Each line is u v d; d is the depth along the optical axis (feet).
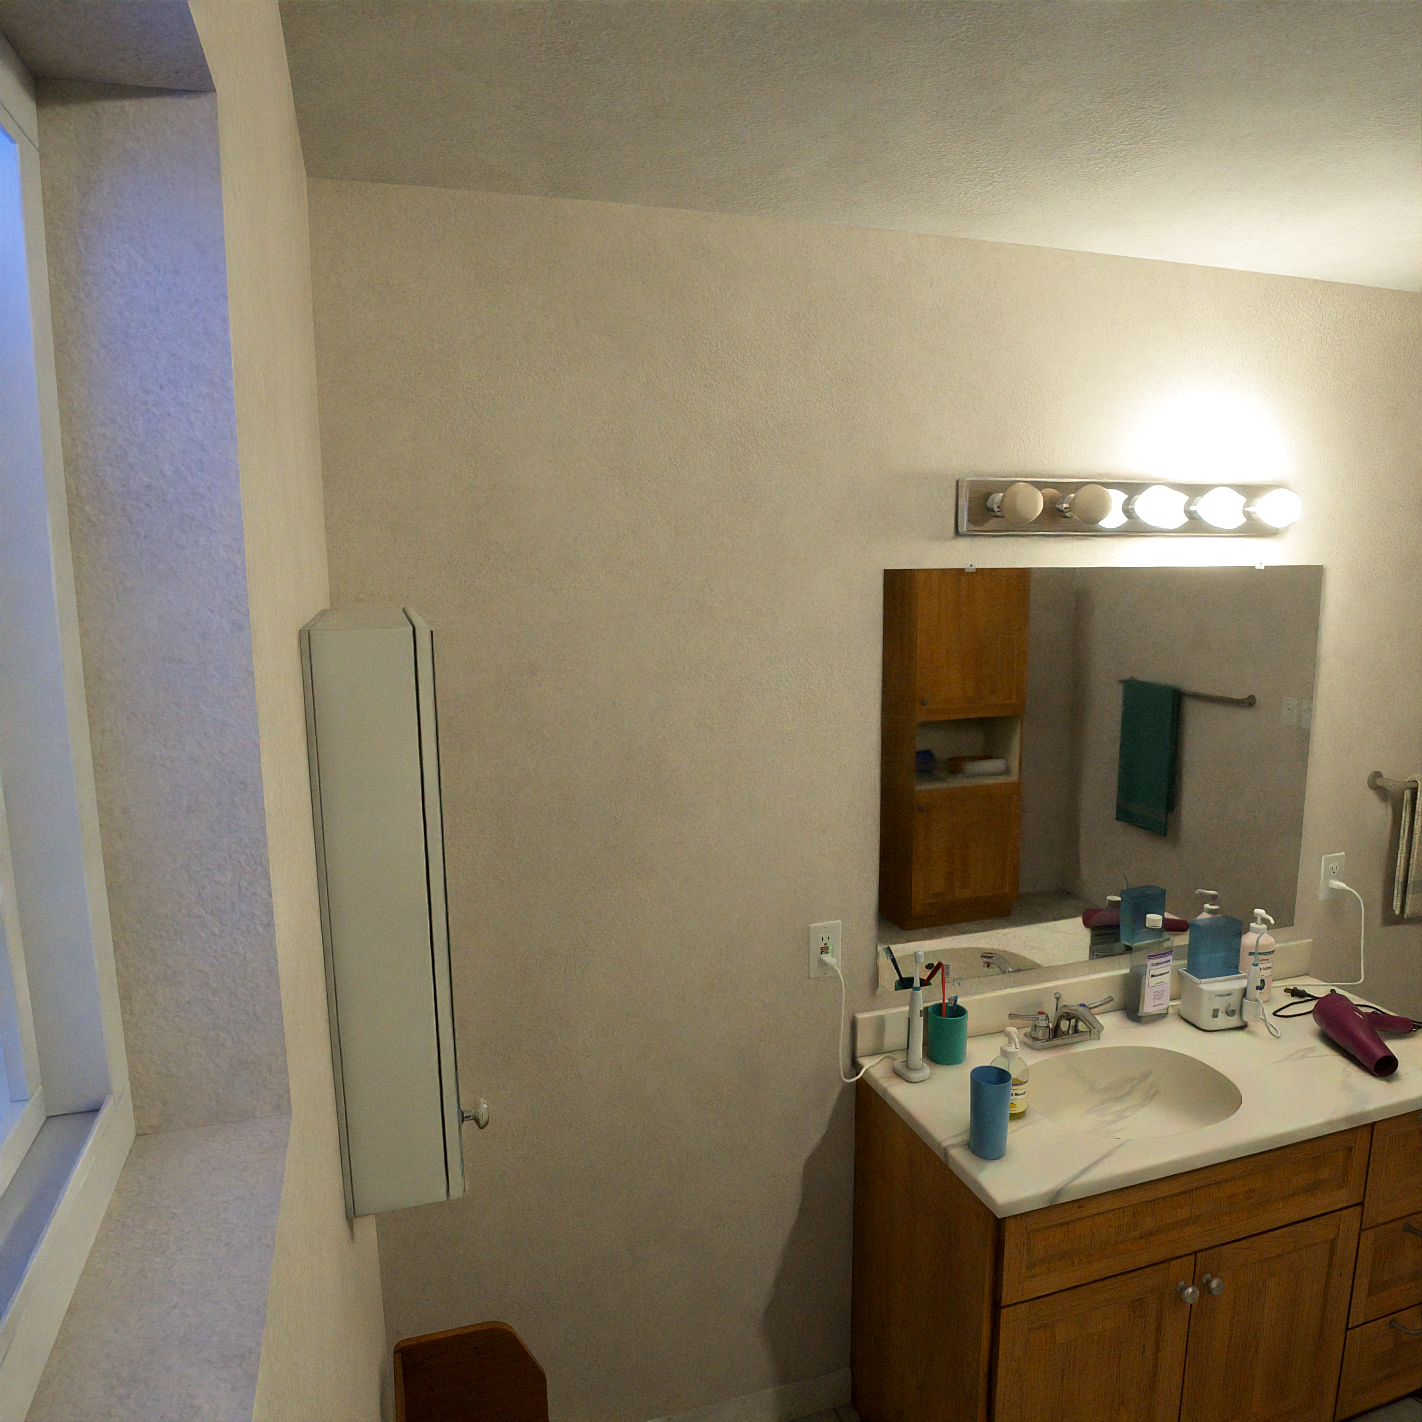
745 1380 7.086
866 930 6.846
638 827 6.246
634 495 5.943
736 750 6.370
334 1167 3.170
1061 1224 5.584
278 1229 1.762
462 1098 6.151
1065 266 6.588
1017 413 6.634
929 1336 6.158
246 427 2.063
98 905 1.879
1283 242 6.375
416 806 3.397
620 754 6.144
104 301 1.803
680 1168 6.677
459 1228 6.266
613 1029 6.388
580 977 6.271
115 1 1.491
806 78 4.184
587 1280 6.589
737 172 5.233
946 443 6.508
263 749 2.055
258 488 2.234
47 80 1.724
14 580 1.717
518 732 5.936
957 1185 5.752
